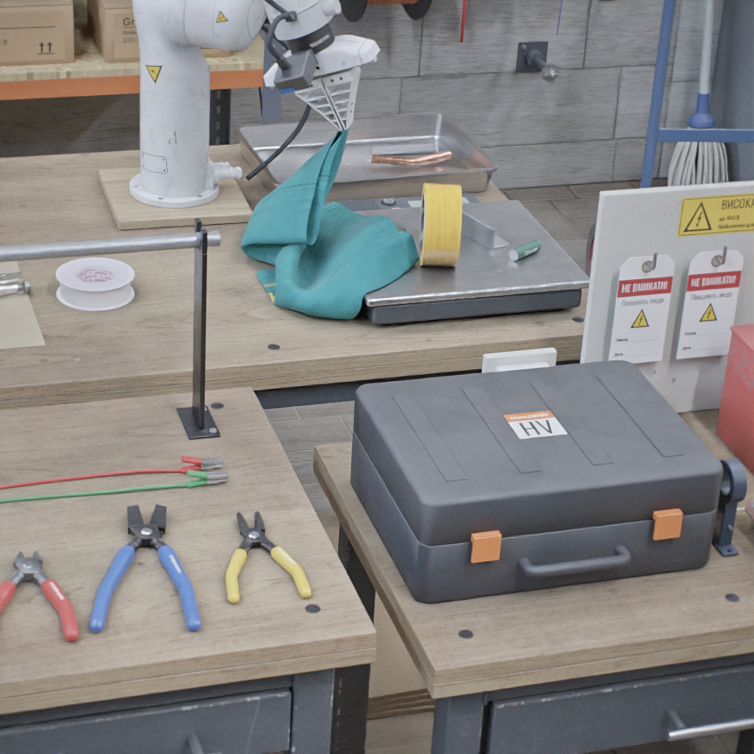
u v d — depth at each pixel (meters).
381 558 2.080
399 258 2.441
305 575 1.919
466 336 2.404
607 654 1.968
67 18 4.040
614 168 5.152
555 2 4.877
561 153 5.084
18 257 2.009
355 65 2.379
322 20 2.367
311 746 1.922
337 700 2.407
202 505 2.023
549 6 4.877
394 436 2.062
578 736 2.053
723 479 2.120
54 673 1.757
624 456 2.051
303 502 2.039
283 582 1.906
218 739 1.885
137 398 2.219
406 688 2.783
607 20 4.944
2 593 1.839
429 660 1.925
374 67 4.815
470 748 2.012
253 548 1.956
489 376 2.195
